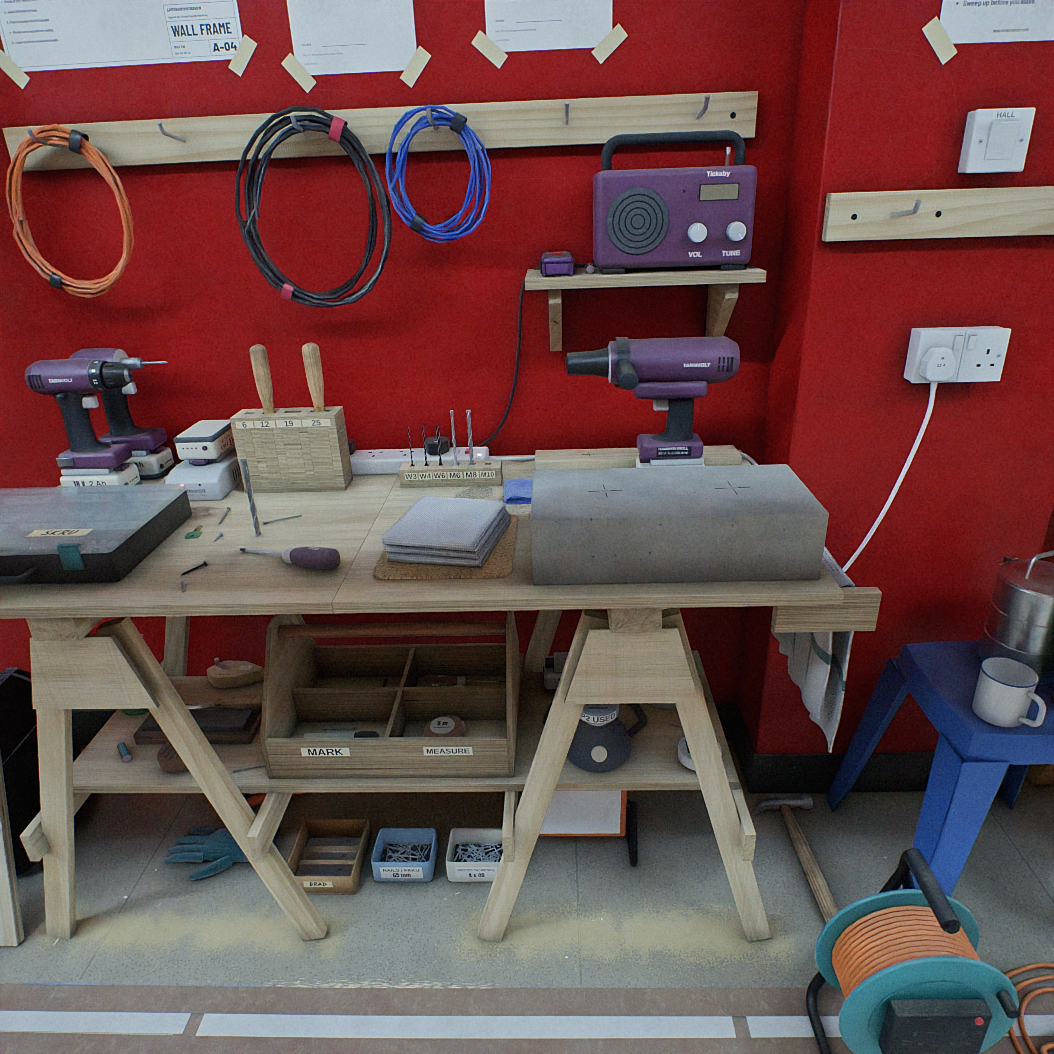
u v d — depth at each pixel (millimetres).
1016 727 1177
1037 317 1231
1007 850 1503
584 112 1264
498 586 1023
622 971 1303
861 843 1535
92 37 1254
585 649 1064
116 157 1313
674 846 1547
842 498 1375
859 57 1086
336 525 1234
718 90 1263
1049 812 1587
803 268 1249
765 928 1327
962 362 1227
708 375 1230
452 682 1535
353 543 1167
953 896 1412
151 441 1447
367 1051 1193
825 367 1276
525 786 1221
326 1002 1269
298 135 1291
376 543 1164
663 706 1457
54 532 1098
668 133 1205
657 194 1196
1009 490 1359
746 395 1482
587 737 1314
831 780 1649
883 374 1278
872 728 1471
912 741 1605
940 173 1146
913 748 1613
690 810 1635
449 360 1470
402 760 1299
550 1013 1239
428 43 1247
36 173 1347
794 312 1302
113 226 1382
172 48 1258
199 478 1344
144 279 1421
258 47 1256
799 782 1654
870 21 1067
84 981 1319
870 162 1143
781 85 1258
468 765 1299
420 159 1321
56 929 1386
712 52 1241
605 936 1366
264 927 1408
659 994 1261
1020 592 1229
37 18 1245
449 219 1307
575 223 1358
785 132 1287
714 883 1461
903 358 1266
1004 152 1103
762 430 1511
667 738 1385
